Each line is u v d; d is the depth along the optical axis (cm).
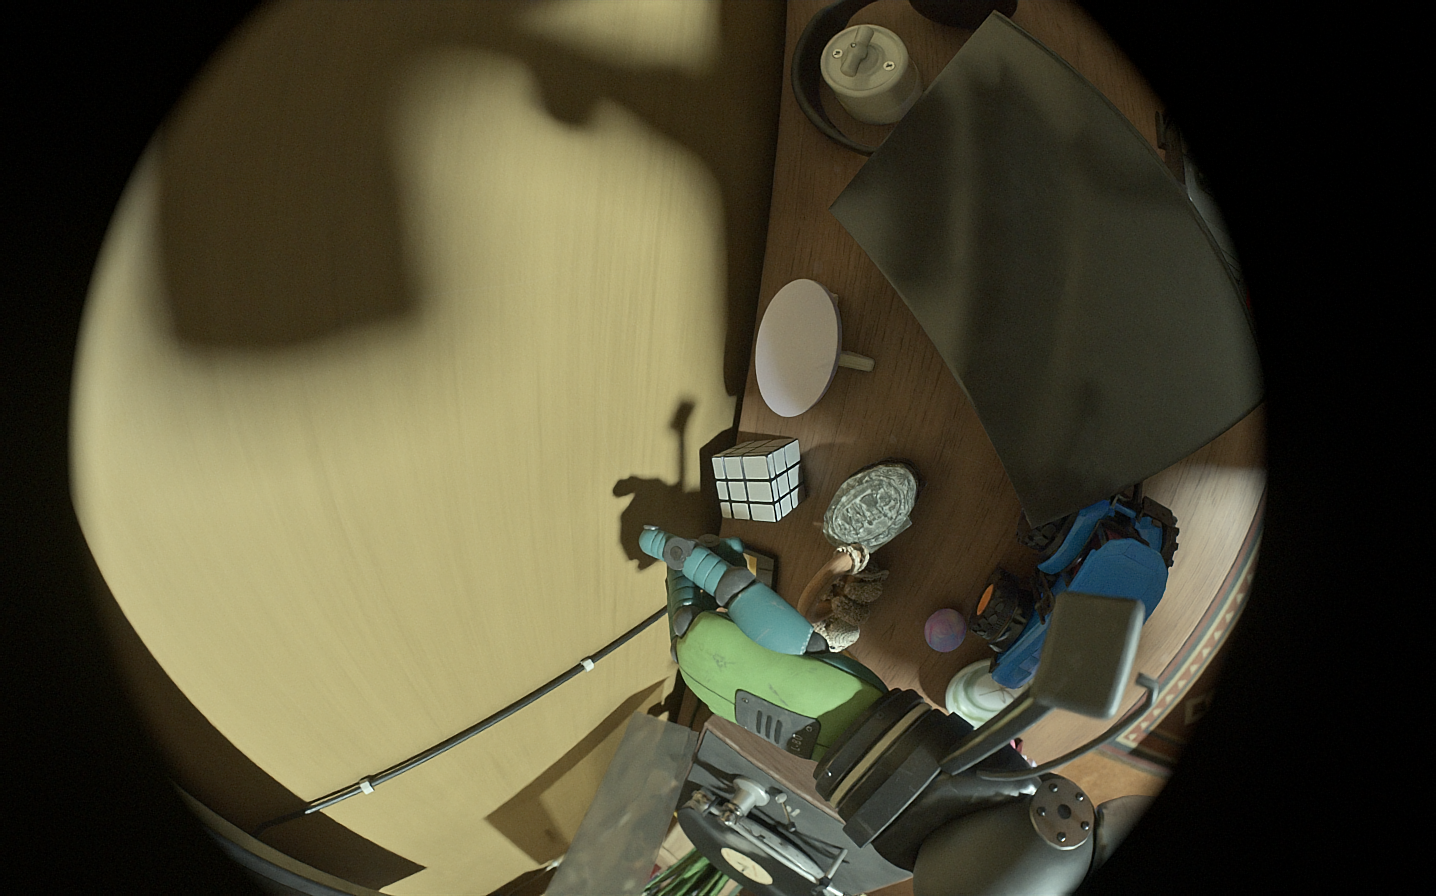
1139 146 5.4
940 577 26.4
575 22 13.4
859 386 28.4
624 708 45.6
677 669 53.5
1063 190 9.9
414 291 14.7
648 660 45.0
